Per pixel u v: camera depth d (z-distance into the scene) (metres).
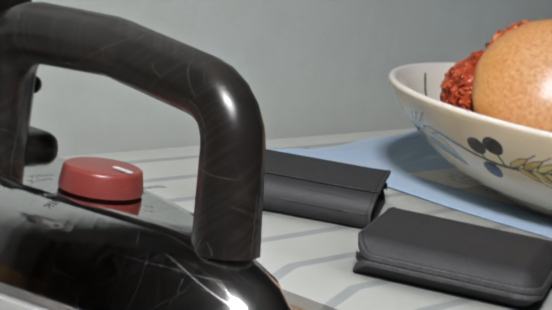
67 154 1.039
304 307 0.769
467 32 1.393
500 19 1.431
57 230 0.658
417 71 1.111
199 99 0.635
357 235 0.882
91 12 0.687
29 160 0.734
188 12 1.098
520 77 0.930
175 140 1.121
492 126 0.921
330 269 0.801
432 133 0.986
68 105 1.029
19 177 0.697
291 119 1.222
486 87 0.944
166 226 0.654
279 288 0.639
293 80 1.212
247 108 0.633
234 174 0.631
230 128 0.629
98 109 1.052
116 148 1.075
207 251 0.636
